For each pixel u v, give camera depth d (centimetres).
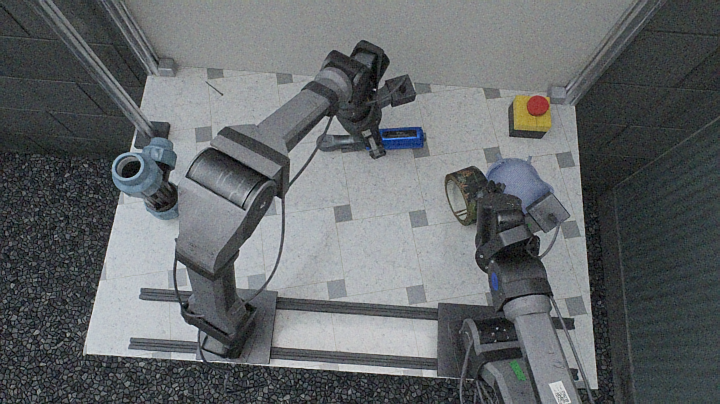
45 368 168.4
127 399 165.9
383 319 87.6
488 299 89.2
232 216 48.9
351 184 95.5
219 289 58.2
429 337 86.8
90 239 182.7
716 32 100.3
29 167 191.0
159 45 96.5
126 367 169.1
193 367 169.6
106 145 178.8
